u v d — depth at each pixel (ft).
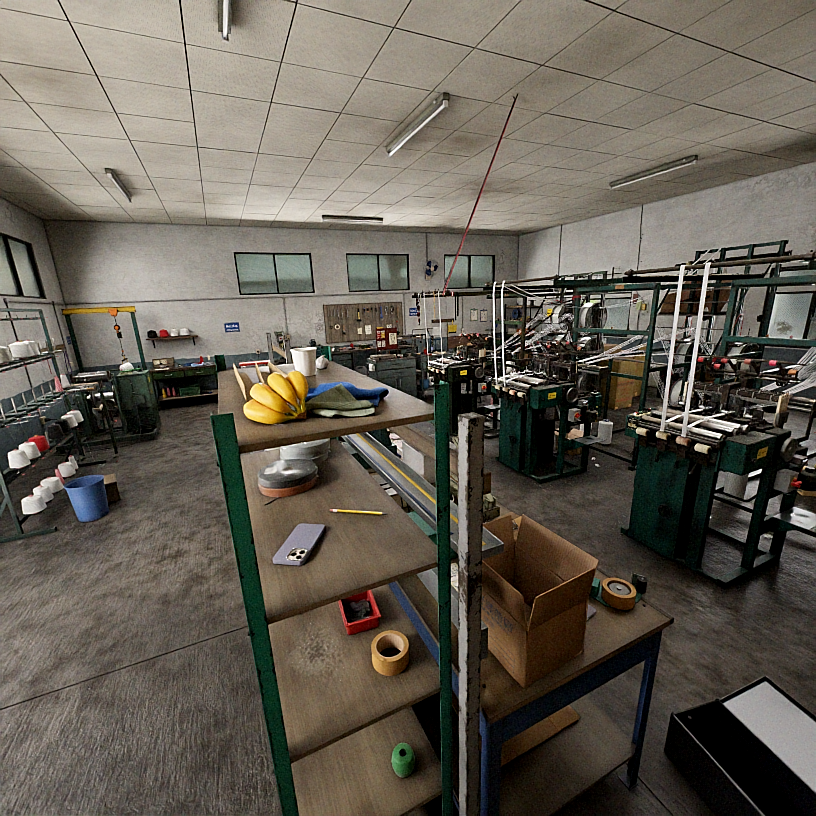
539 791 4.517
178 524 11.695
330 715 3.159
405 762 3.753
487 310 35.976
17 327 17.619
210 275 26.334
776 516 8.381
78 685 6.719
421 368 24.813
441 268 33.134
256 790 5.144
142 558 10.140
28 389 17.690
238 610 8.242
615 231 27.141
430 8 7.575
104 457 17.505
